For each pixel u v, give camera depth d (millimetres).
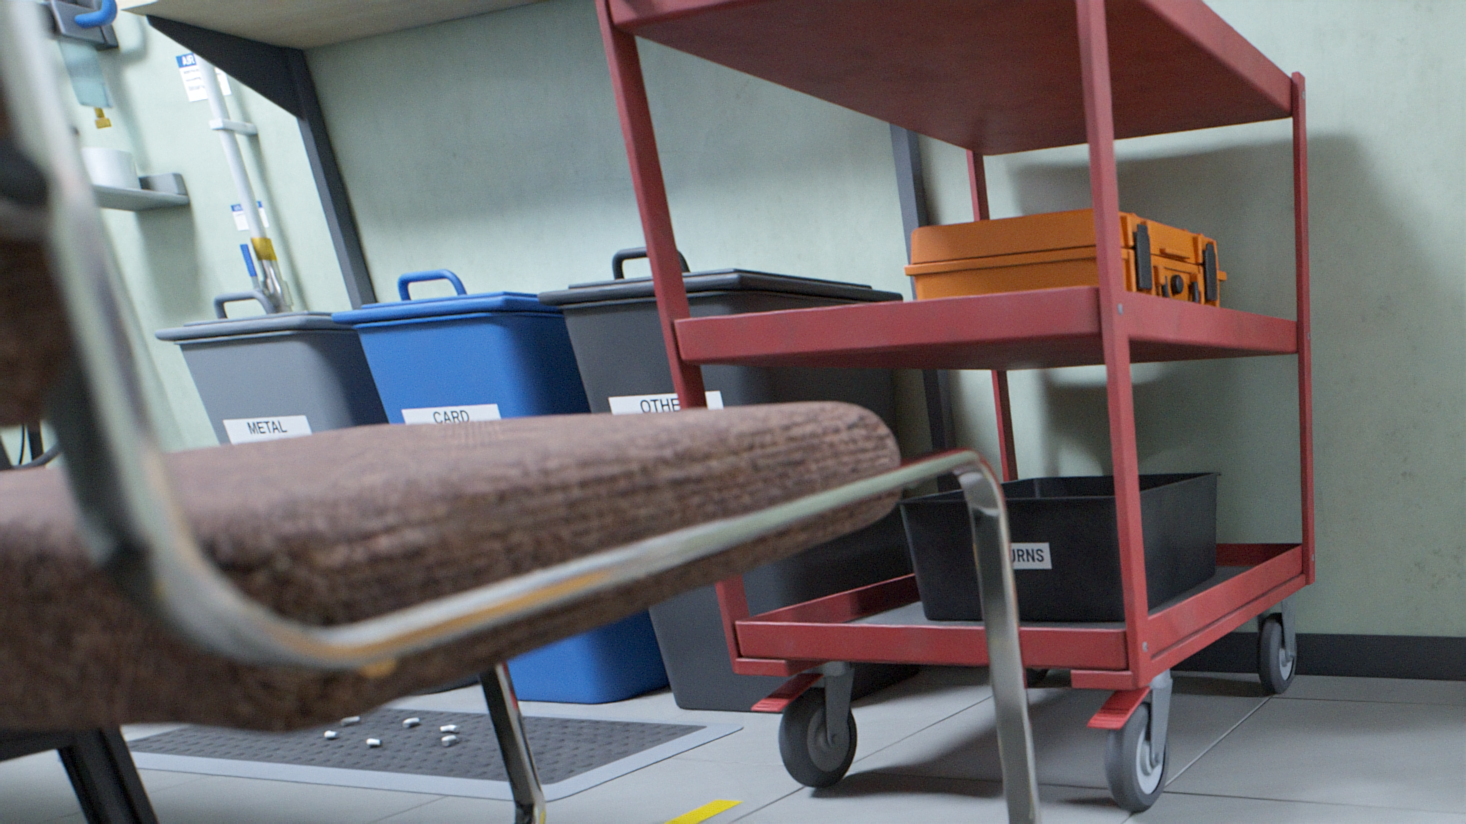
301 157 2134
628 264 1994
